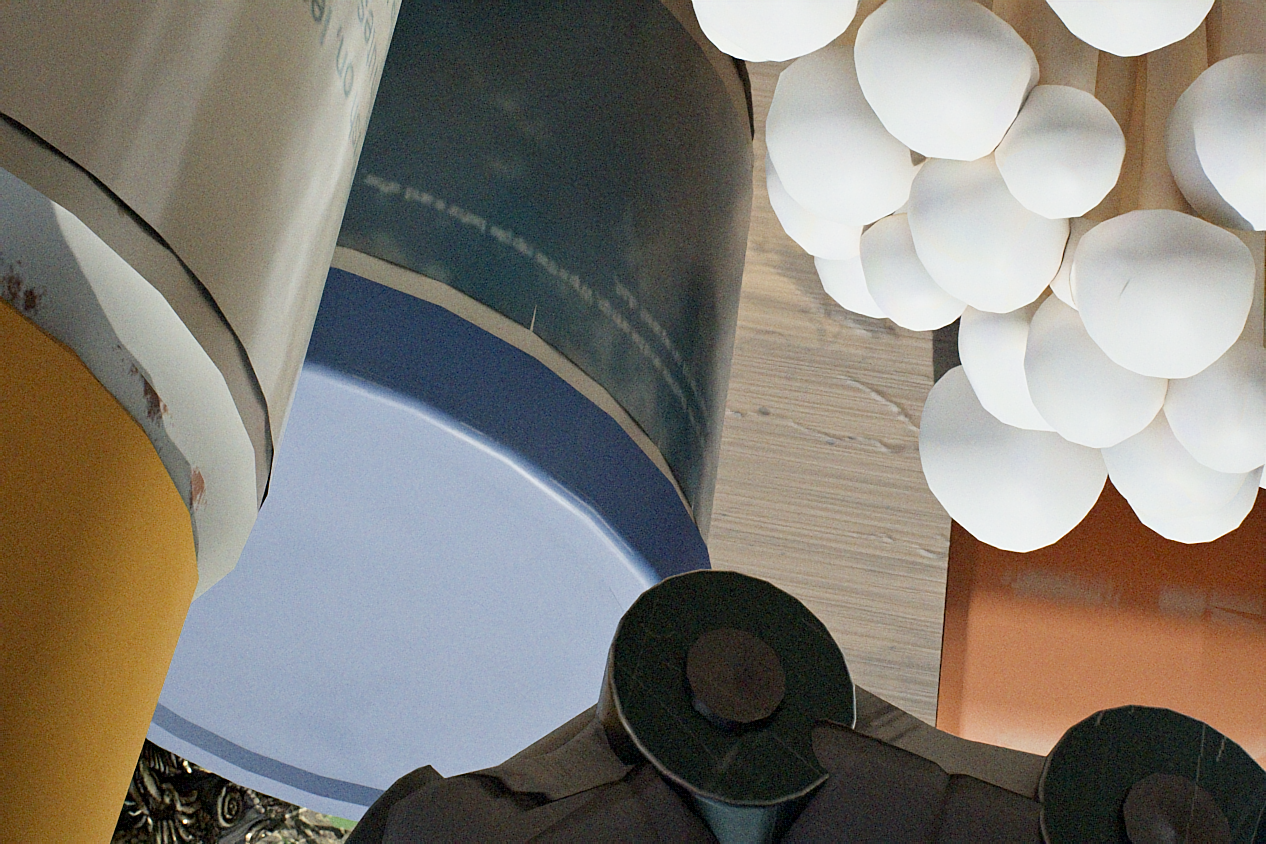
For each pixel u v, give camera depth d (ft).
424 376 1.214
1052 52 1.029
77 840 0.656
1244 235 1.106
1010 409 1.153
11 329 0.646
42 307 0.654
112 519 0.662
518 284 1.266
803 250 1.552
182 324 0.675
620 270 1.310
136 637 0.675
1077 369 1.073
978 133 1.010
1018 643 1.472
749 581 0.537
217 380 0.687
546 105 1.314
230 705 1.463
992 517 1.197
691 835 0.505
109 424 0.664
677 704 0.515
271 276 0.710
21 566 0.637
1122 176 1.087
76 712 0.652
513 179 1.288
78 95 0.660
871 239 1.119
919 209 1.052
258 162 0.704
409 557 1.314
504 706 1.399
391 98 1.287
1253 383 1.064
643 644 0.522
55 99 0.656
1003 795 0.514
